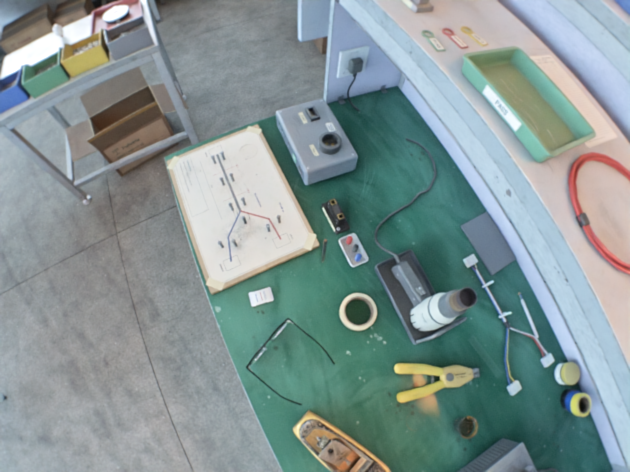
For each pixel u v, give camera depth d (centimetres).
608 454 61.9
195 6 217.3
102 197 158.2
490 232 77.9
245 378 64.2
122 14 105.0
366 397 64.7
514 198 39.5
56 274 143.1
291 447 60.6
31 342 131.1
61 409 123.2
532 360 69.0
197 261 71.1
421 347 68.6
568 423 64.6
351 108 87.8
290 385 64.5
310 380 65.1
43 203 154.8
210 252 70.7
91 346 134.2
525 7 51.6
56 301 138.9
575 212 34.9
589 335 34.6
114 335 136.9
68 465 115.4
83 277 144.0
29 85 86.2
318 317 69.2
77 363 130.9
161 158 167.8
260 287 70.3
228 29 207.2
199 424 128.6
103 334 136.5
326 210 75.7
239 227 72.9
